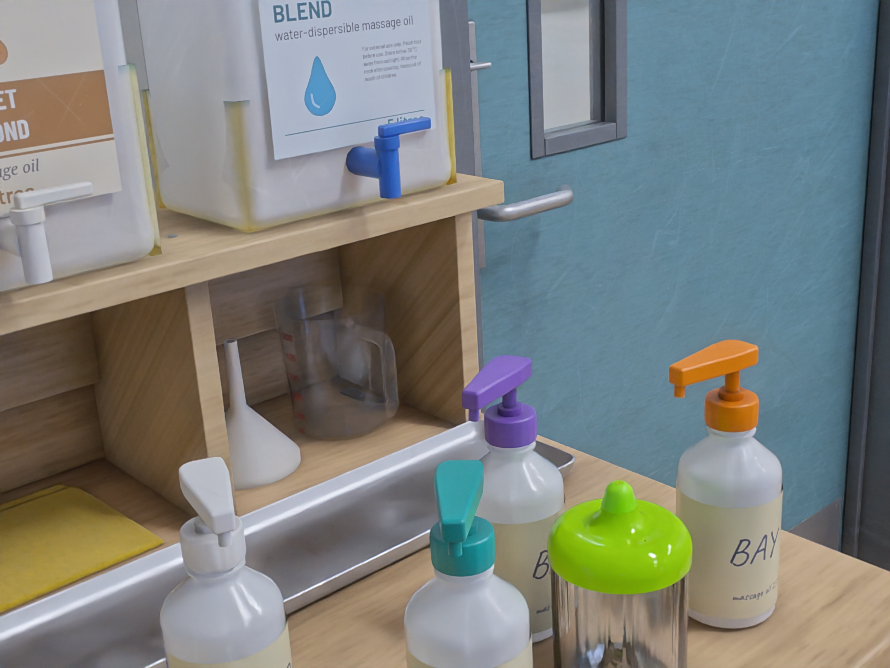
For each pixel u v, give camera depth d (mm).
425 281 954
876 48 1816
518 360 641
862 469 2045
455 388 961
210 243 746
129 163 688
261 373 1037
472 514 488
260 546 792
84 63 651
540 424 1470
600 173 1442
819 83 1731
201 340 773
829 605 693
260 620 539
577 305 1468
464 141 1154
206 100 750
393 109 806
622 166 1468
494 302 1365
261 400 1043
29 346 865
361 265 1018
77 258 679
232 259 734
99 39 659
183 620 535
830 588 710
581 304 1473
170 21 757
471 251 923
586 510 613
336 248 1038
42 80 637
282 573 757
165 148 812
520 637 526
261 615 540
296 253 767
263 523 817
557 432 1497
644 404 1611
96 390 922
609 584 569
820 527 2043
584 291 1471
